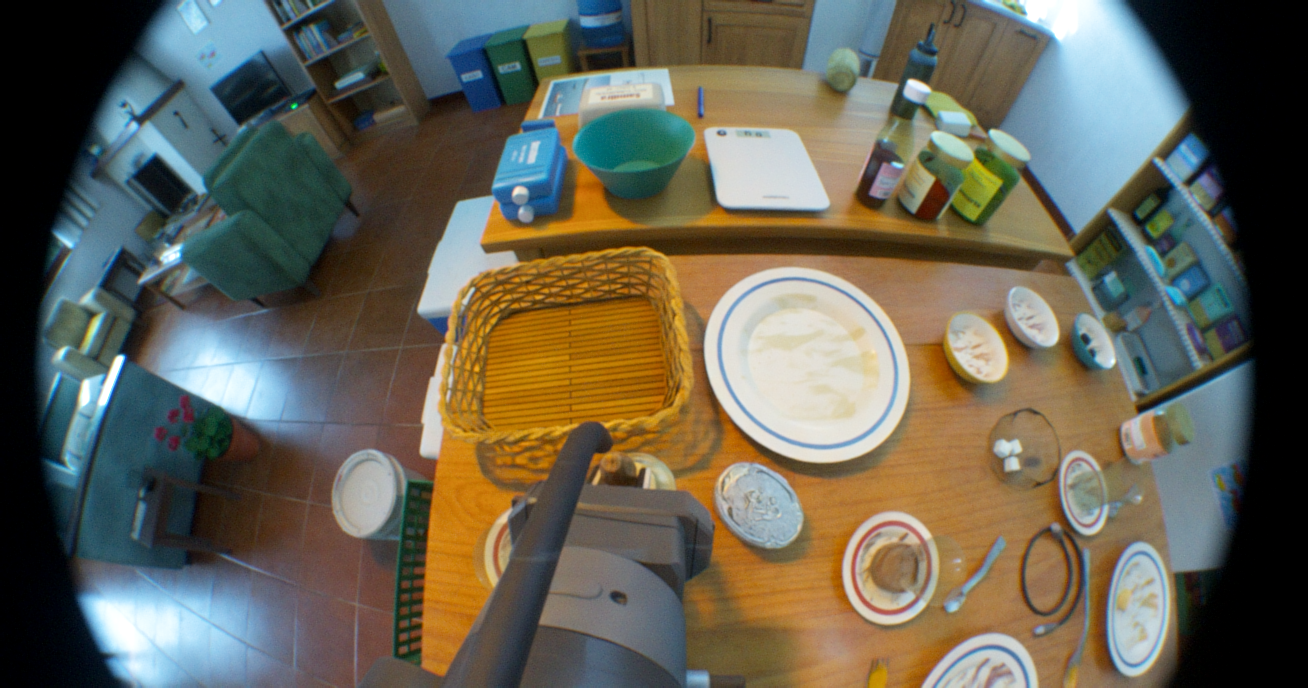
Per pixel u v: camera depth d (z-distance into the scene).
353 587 0.991
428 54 1.936
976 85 1.535
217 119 1.794
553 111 0.672
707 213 0.510
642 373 0.429
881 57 1.551
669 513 0.196
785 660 0.300
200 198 1.922
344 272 1.604
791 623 0.315
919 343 0.428
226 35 1.248
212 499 1.129
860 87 0.687
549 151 0.498
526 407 0.421
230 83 1.450
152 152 1.425
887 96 0.672
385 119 2.128
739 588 0.335
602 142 0.529
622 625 0.108
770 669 0.298
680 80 0.702
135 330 1.799
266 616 0.926
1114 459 0.326
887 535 0.334
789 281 0.453
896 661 0.284
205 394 1.383
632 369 0.431
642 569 0.139
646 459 0.384
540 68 1.920
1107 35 0.726
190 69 1.308
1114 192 1.045
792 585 0.331
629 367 0.433
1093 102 0.991
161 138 1.374
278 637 0.895
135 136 1.228
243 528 1.074
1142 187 0.799
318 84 1.726
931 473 0.361
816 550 0.343
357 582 0.999
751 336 0.440
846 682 0.283
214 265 1.139
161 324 1.737
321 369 1.365
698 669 0.304
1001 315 0.437
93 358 1.350
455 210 1.143
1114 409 0.355
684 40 1.620
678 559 0.163
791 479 0.375
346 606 0.962
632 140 0.544
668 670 0.104
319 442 1.221
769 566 0.341
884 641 0.295
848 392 0.404
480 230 1.084
